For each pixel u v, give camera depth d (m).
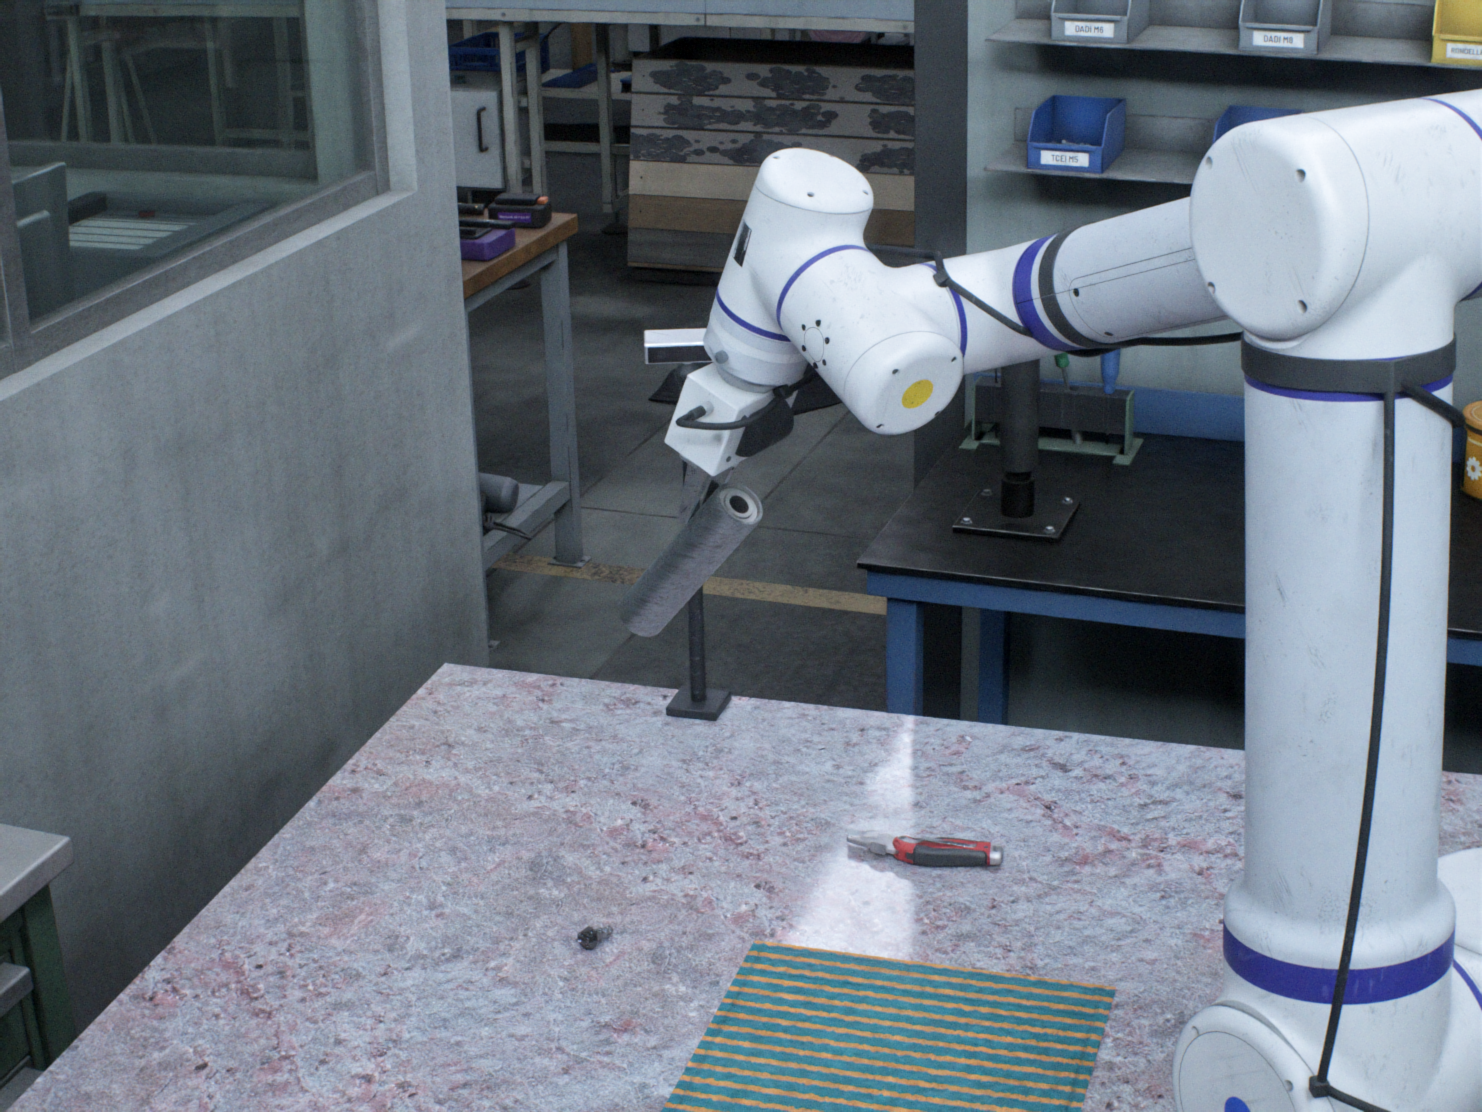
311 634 3.832
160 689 3.407
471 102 7.058
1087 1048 1.956
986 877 2.241
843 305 1.845
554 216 4.717
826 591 4.823
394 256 3.959
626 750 2.513
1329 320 1.333
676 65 6.874
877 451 5.625
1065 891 2.211
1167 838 2.302
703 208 6.948
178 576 3.422
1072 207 3.267
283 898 2.228
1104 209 3.252
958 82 3.253
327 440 3.811
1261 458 1.409
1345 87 3.070
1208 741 3.511
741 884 2.240
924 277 1.877
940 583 2.880
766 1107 1.890
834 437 5.728
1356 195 1.300
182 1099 1.915
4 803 3.061
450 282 4.175
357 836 2.343
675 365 6.312
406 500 4.109
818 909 2.193
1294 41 2.900
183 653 3.458
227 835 3.638
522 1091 1.924
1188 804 2.367
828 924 2.167
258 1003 2.054
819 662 4.498
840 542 5.078
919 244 3.366
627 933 2.159
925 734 2.533
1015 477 2.981
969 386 3.425
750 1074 1.935
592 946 2.129
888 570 2.886
